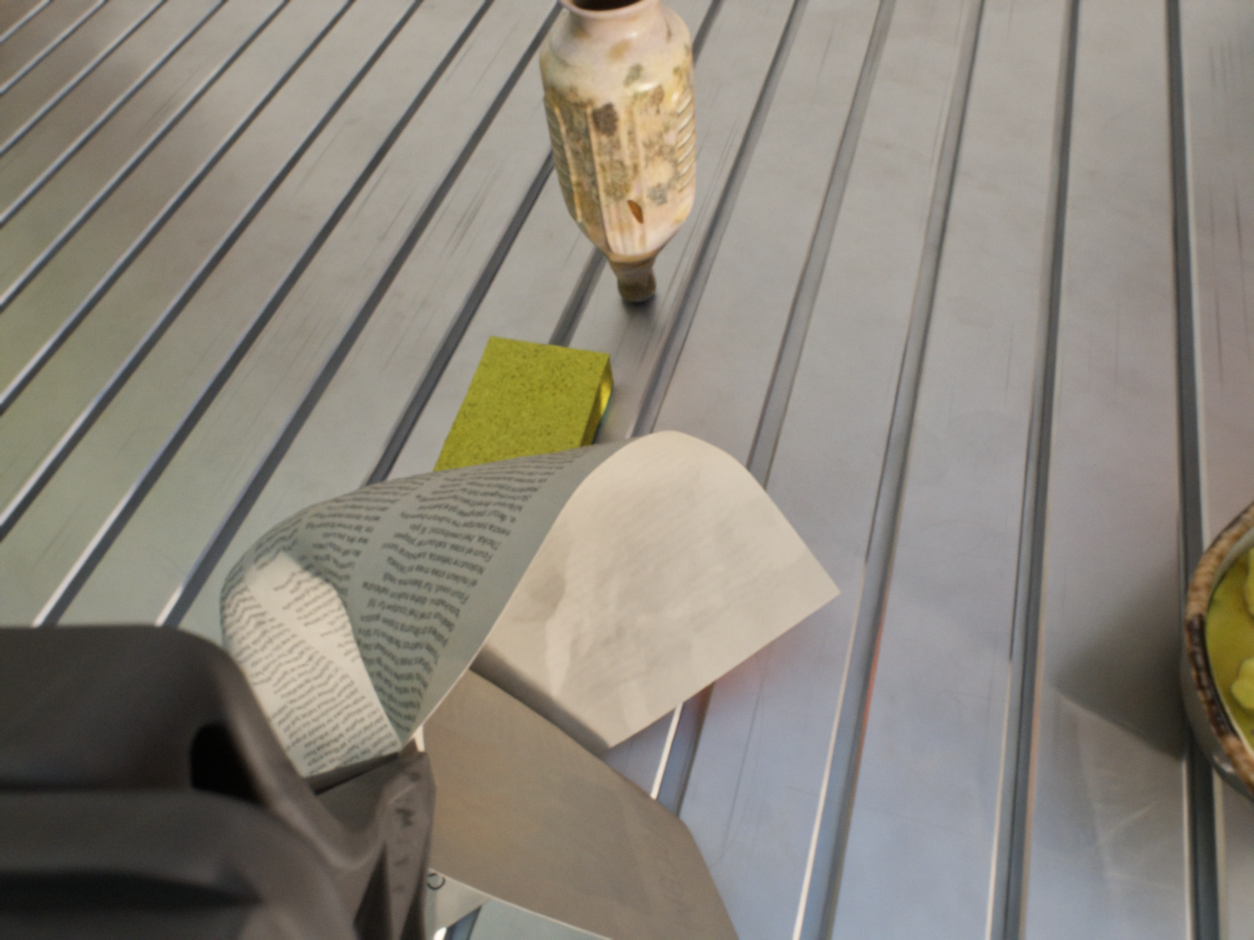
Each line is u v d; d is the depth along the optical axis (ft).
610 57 0.715
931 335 1.012
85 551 0.989
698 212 1.183
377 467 1.016
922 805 0.729
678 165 0.827
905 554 0.860
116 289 1.245
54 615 0.963
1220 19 1.279
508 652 0.747
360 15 1.606
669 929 0.502
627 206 0.849
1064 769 0.731
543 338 1.086
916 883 0.697
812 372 1.003
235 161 1.389
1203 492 0.860
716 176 1.221
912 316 1.037
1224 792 0.706
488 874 0.447
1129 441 0.900
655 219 0.878
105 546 1.012
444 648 0.467
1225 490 0.856
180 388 1.116
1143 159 1.133
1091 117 1.192
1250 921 0.655
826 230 1.185
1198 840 0.716
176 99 1.519
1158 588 0.809
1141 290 1.011
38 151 1.479
